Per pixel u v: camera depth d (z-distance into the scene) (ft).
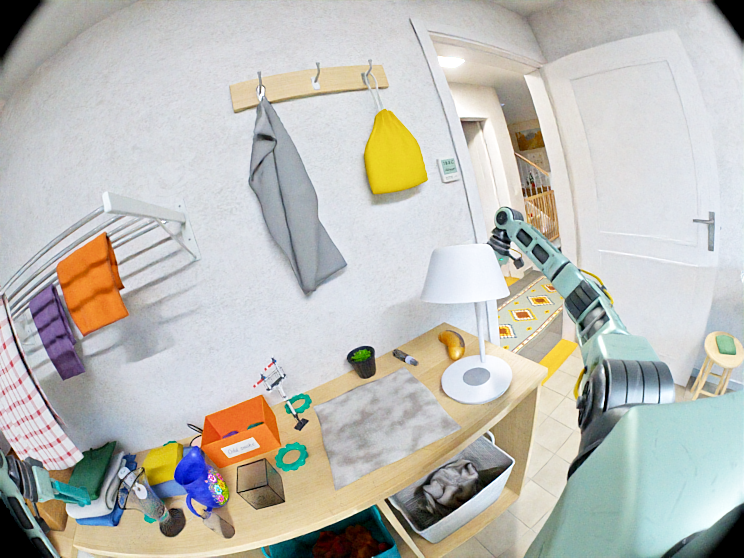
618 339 0.768
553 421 3.921
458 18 2.722
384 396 2.268
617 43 1.952
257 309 2.327
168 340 1.976
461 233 3.194
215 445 1.661
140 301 1.816
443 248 1.741
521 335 6.832
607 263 4.194
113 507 0.861
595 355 0.771
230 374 2.279
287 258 2.383
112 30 0.929
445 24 2.600
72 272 0.949
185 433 2.098
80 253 0.973
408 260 2.926
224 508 1.276
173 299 1.967
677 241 2.549
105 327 1.645
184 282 1.998
